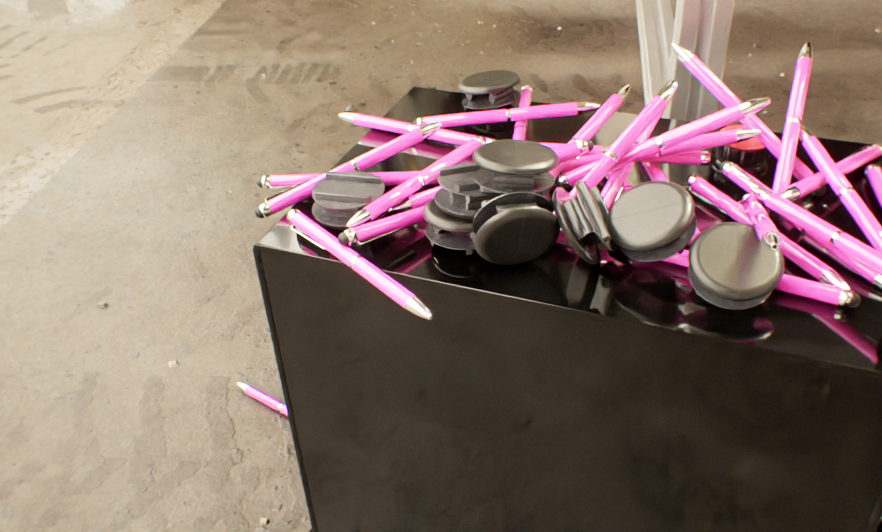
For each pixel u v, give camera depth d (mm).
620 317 453
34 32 1871
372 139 636
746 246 454
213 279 1079
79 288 1075
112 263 1118
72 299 1056
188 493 798
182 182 1289
